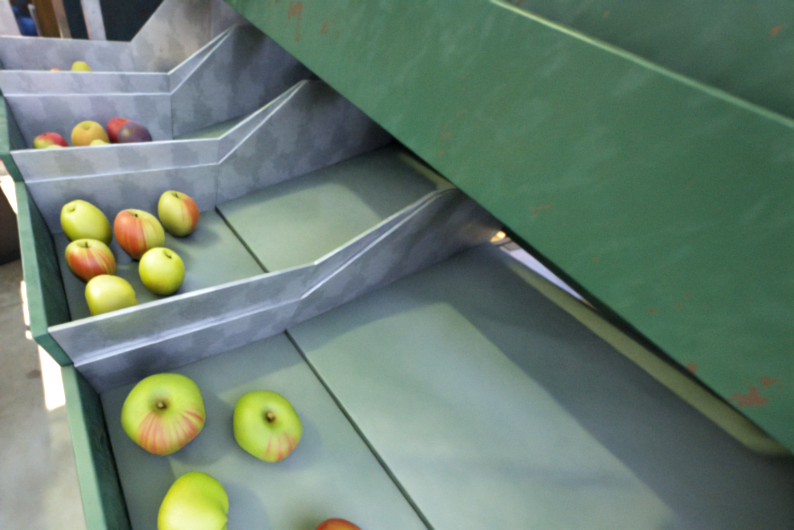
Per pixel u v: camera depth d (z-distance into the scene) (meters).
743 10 0.142
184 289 0.377
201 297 0.271
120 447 0.302
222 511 0.221
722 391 0.176
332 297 0.391
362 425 0.335
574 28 0.187
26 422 0.804
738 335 0.166
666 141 0.166
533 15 0.195
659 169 0.171
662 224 0.176
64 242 0.411
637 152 0.176
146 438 0.249
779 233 0.147
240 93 0.567
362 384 0.361
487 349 0.370
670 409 0.314
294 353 0.399
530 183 0.222
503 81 0.217
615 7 0.172
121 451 0.300
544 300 0.400
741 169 0.150
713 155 0.155
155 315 0.264
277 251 0.424
